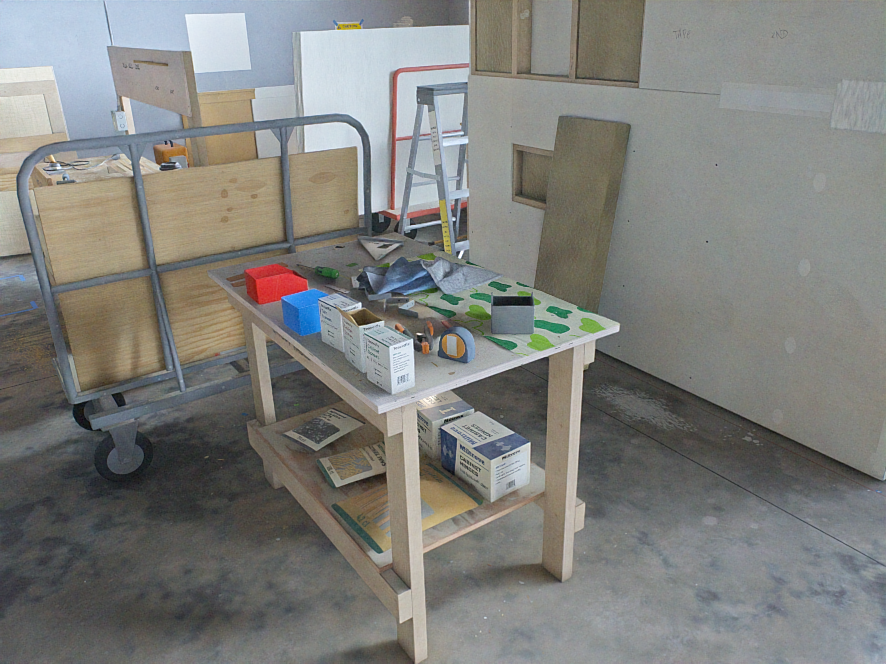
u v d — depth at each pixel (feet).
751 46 8.305
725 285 9.372
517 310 5.817
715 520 7.778
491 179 12.878
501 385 10.724
